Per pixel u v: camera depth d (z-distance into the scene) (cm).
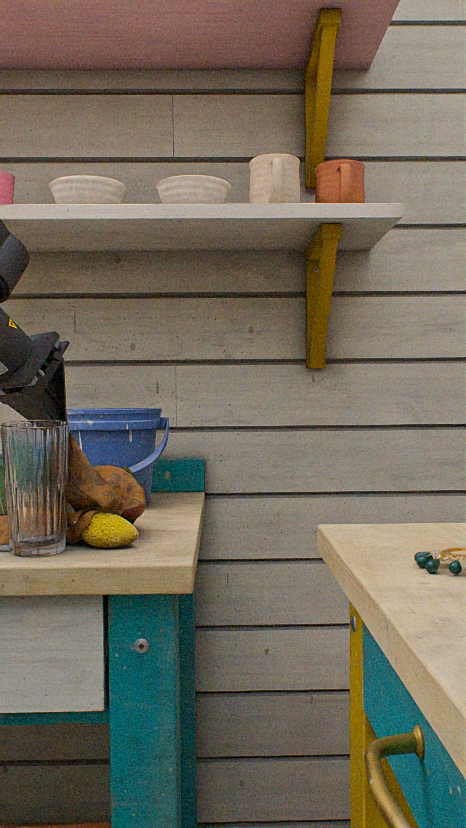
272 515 134.1
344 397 133.9
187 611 125.9
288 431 133.8
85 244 126.0
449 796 43.5
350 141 132.8
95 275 132.5
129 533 81.5
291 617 134.6
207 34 119.1
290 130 132.5
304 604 134.6
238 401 133.5
